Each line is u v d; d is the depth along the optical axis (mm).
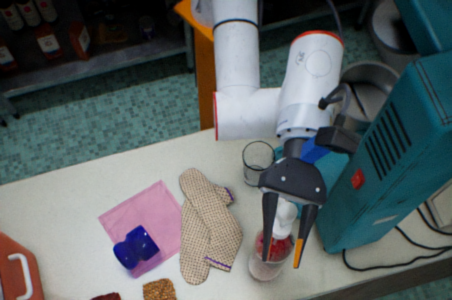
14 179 2039
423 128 502
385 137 587
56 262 988
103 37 1939
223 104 625
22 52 1974
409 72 500
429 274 1445
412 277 1372
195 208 999
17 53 1973
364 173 676
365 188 687
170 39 1977
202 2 1044
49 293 971
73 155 2065
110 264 985
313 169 556
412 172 582
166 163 1045
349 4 2015
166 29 1991
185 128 2090
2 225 1013
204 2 1041
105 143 2078
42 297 952
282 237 707
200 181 1014
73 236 1003
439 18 507
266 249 551
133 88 2150
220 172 1037
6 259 817
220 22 607
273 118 633
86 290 971
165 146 1056
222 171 1037
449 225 994
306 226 571
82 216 1015
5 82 1936
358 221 759
